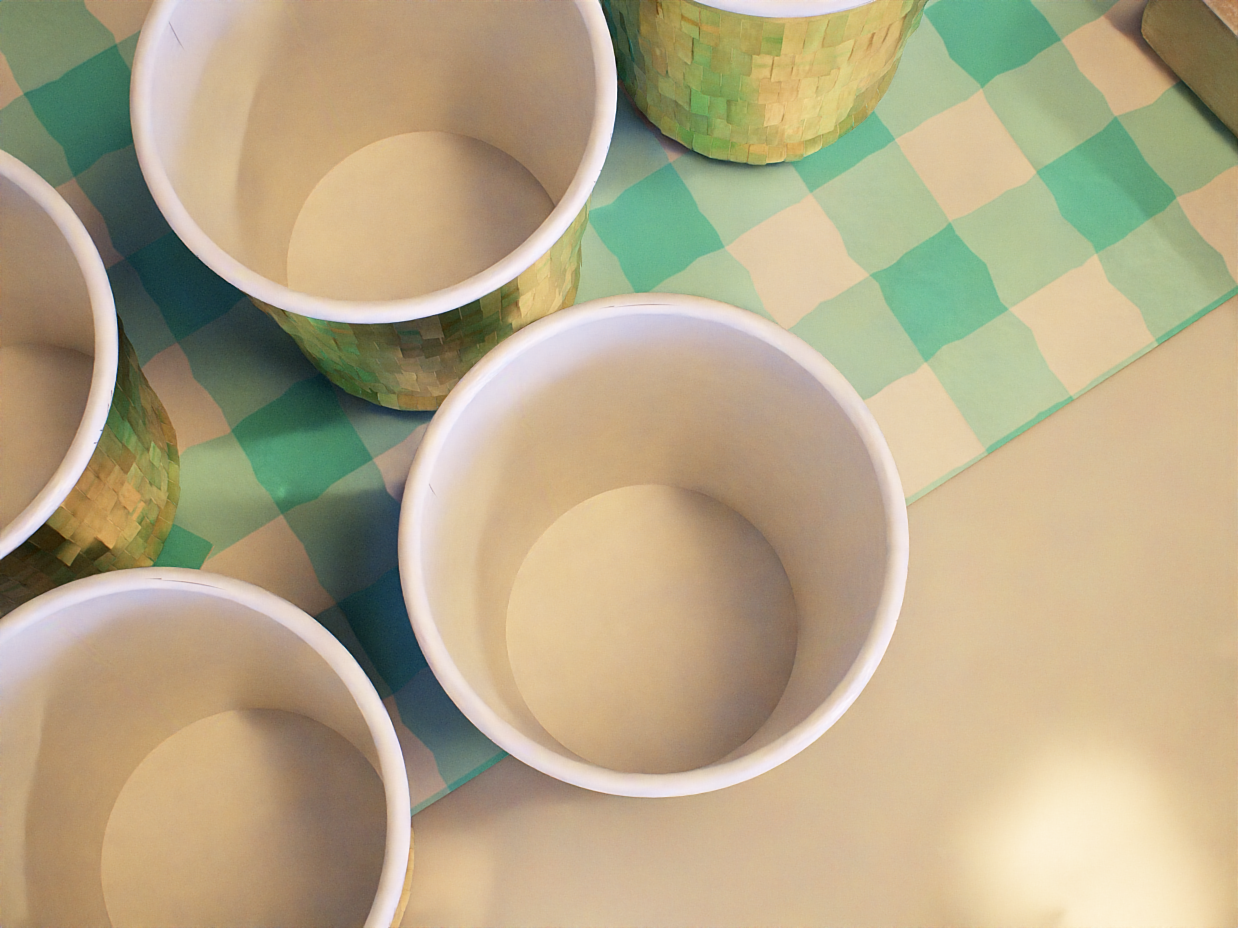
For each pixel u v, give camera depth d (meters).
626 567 0.421
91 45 0.452
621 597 0.419
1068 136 0.449
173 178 0.359
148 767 0.411
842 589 0.375
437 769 0.418
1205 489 0.433
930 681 0.424
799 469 0.379
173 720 0.406
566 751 0.399
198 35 0.367
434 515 0.348
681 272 0.442
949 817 0.417
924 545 0.430
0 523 0.422
